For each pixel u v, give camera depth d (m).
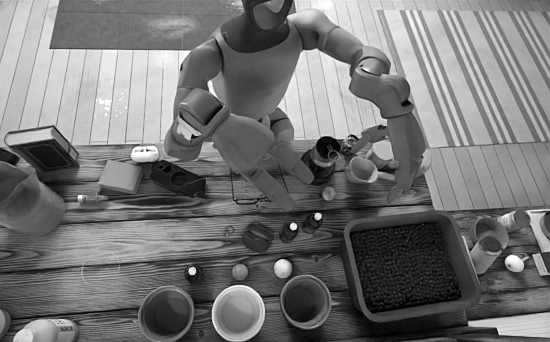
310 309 0.792
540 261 1.508
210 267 0.812
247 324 0.764
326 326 0.788
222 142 0.532
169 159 0.913
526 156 2.107
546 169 2.084
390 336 0.761
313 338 0.774
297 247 0.855
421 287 0.778
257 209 0.884
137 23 2.185
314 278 0.738
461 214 1.597
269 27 0.710
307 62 2.218
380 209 0.922
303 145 0.976
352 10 2.463
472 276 0.761
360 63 0.669
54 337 0.623
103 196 0.835
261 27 0.700
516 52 2.470
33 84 1.927
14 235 0.793
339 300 0.814
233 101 0.870
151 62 2.080
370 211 0.917
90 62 2.030
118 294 0.766
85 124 1.863
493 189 1.984
